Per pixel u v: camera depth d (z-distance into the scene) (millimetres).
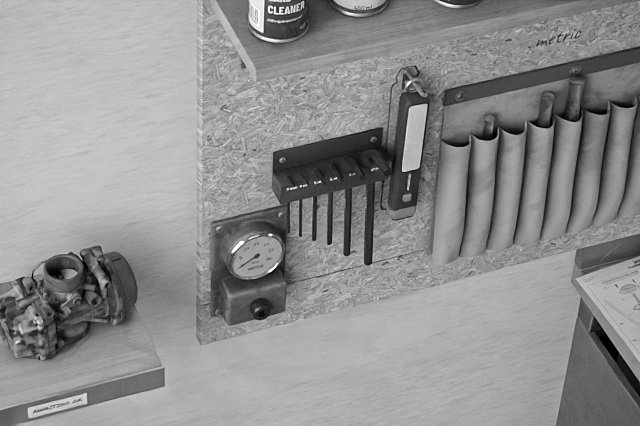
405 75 2273
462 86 2322
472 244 2477
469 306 2667
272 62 1986
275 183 2292
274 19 1990
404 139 2295
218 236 2325
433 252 2478
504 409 2859
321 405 2685
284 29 2000
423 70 2282
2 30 2054
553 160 2451
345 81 2245
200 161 2244
